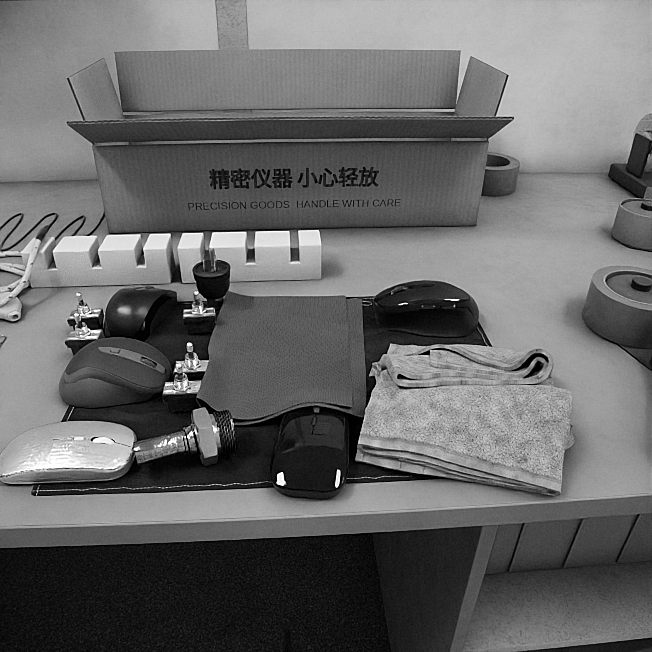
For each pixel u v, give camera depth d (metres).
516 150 1.098
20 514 0.424
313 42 0.971
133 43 0.951
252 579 1.311
